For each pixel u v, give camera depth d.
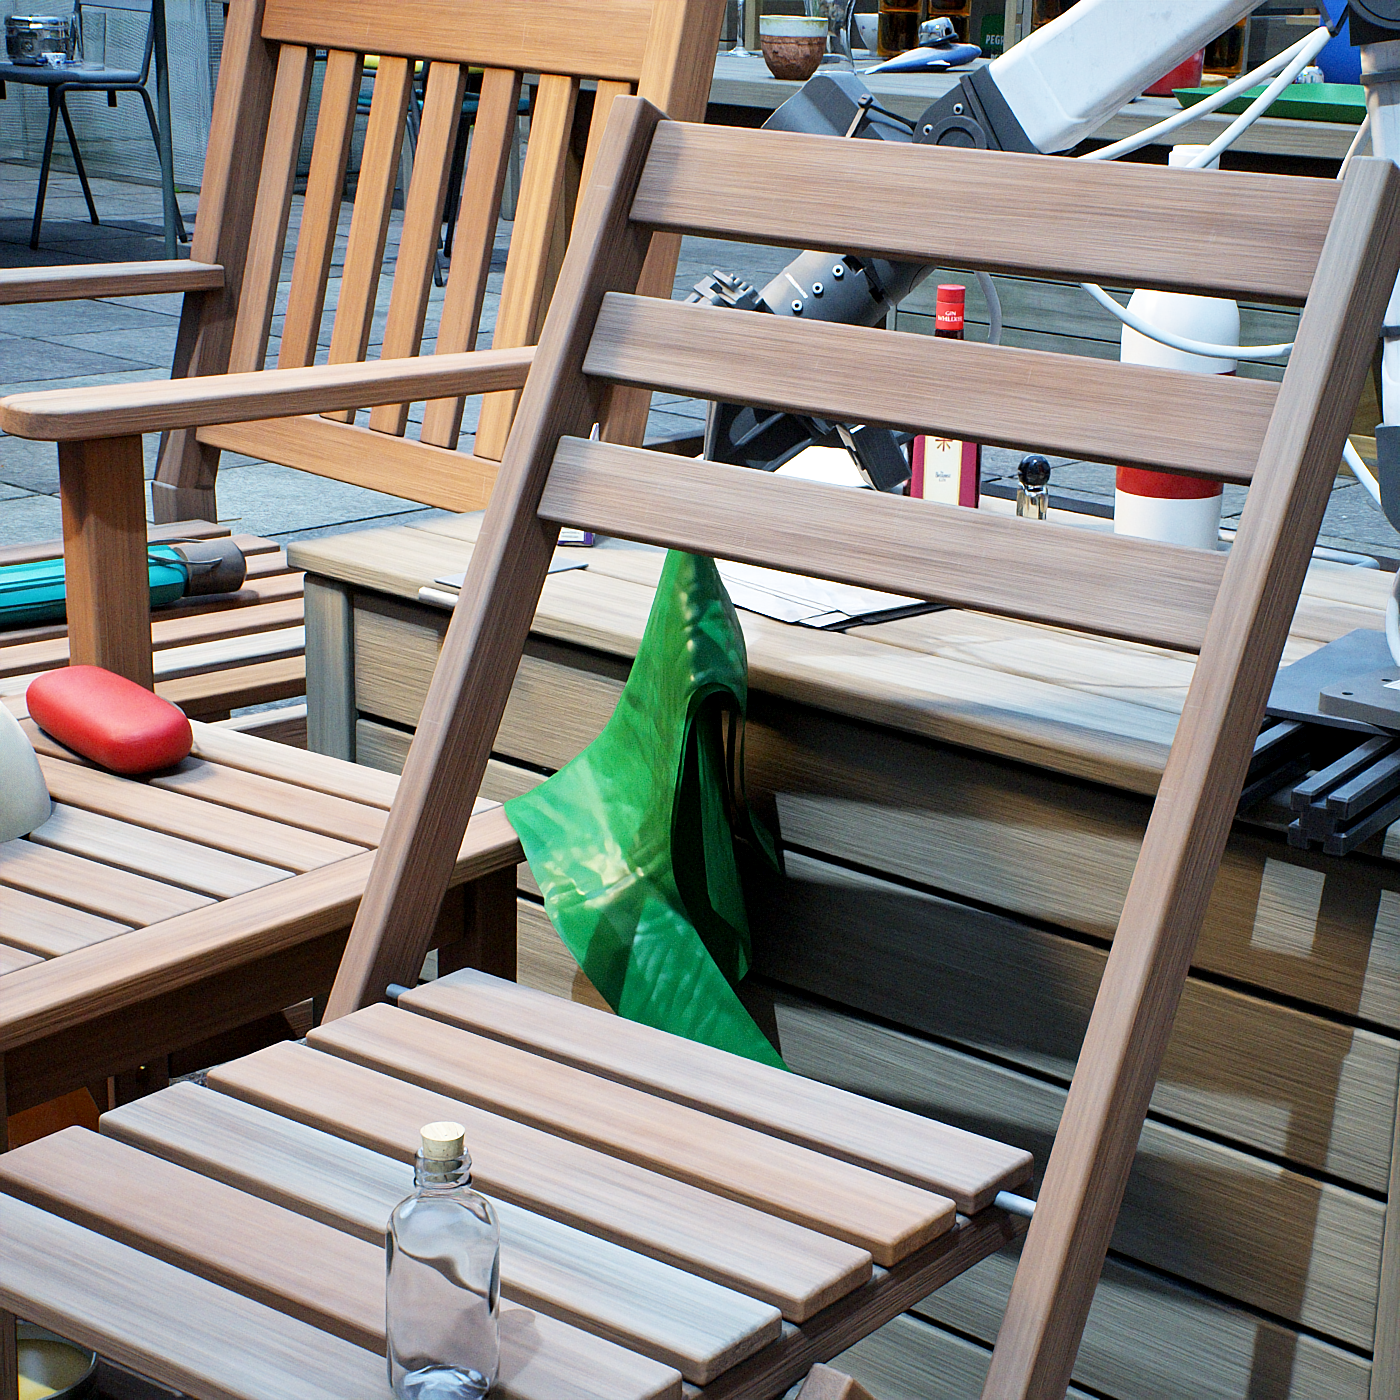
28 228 8.107
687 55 2.183
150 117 7.805
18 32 7.749
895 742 1.628
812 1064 1.727
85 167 9.868
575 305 1.403
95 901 1.533
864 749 1.645
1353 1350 1.514
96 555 1.909
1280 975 1.484
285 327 2.525
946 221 1.309
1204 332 1.926
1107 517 3.805
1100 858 1.546
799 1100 1.249
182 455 2.600
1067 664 1.699
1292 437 1.174
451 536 1.988
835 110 1.563
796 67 3.593
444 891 1.409
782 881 1.711
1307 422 1.172
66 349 6.085
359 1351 1.028
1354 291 1.177
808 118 1.565
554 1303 1.070
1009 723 1.569
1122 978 1.158
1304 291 1.201
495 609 1.397
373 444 2.424
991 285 1.589
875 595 1.818
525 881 1.869
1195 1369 1.578
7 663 2.114
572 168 3.894
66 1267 1.085
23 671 2.116
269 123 2.552
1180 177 1.247
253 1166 1.172
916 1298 1.150
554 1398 0.999
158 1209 1.133
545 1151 1.192
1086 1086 1.156
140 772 1.744
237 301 2.604
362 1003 1.378
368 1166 1.174
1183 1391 1.587
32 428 1.853
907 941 1.654
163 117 7.136
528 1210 1.156
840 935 1.689
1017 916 1.610
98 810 1.692
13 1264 1.087
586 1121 1.222
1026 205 1.287
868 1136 1.215
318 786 1.748
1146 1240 1.582
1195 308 1.924
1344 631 1.801
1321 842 1.465
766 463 1.602
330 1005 1.383
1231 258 1.224
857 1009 1.709
